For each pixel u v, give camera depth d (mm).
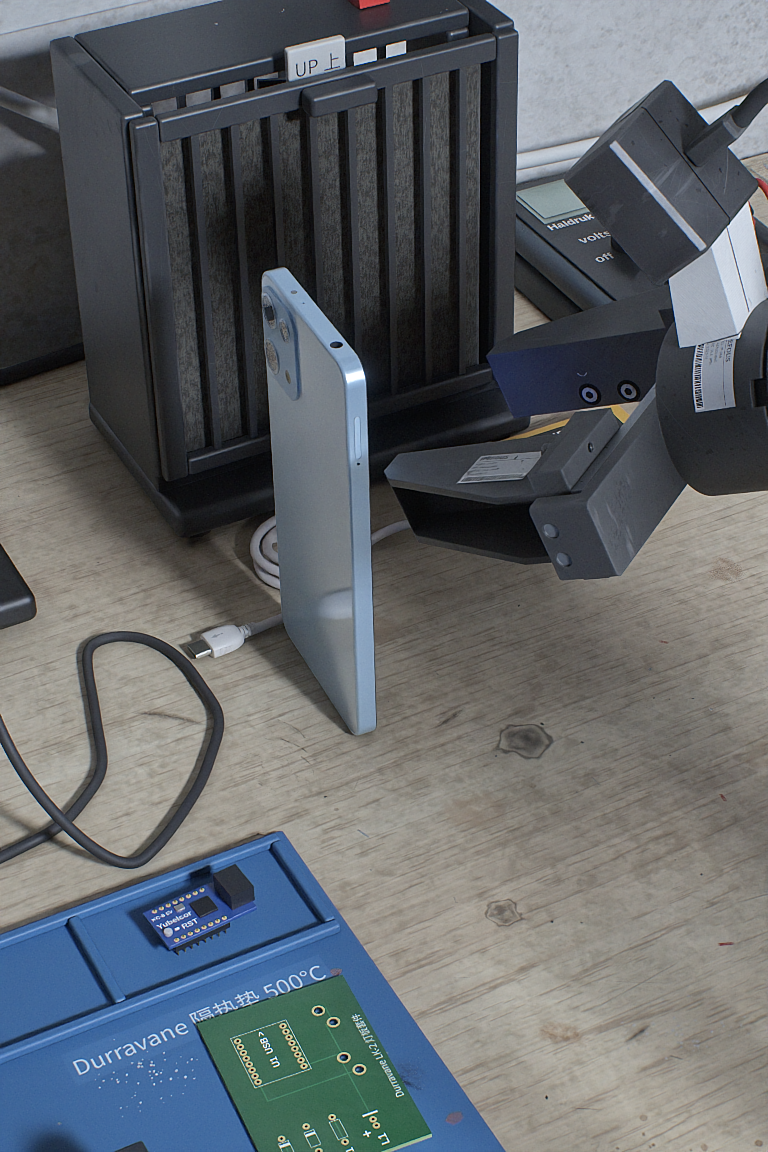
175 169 862
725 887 783
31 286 1048
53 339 1069
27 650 888
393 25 892
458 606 905
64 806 820
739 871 789
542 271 1059
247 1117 705
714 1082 718
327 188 899
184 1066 723
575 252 1046
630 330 752
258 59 871
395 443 964
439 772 831
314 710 858
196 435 936
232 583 919
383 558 929
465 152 912
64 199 1031
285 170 886
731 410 674
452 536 729
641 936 767
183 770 834
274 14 901
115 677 875
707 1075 720
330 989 745
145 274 873
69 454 990
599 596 908
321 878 790
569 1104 712
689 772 828
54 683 873
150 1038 732
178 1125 705
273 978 751
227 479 946
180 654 879
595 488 662
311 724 852
